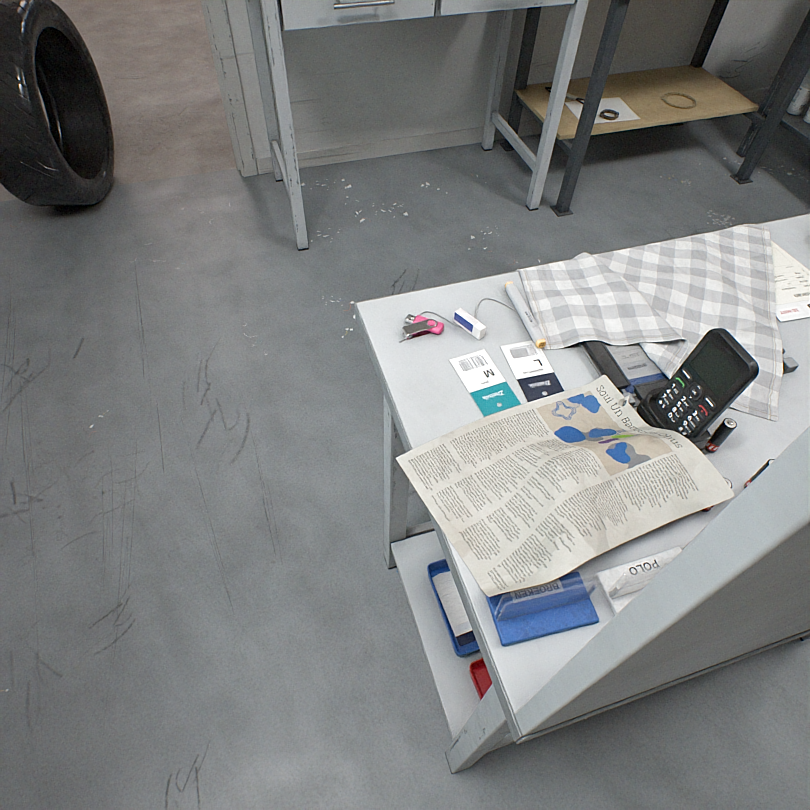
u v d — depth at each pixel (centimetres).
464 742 91.3
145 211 226.3
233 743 116.5
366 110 238.3
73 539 142.4
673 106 234.9
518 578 52.5
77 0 359.9
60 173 194.3
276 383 174.4
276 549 142.0
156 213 225.6
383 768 114.5
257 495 151.0
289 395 171.7
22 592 134.1
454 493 60.3
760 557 17.4
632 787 113.5
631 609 25.3
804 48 210.0
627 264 84.1
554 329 75.2
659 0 240.2
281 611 132.8
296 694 122.3
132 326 187.6
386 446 99.4
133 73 299.7
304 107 229.8
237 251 212.5
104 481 152.5
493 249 216.7
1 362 176.9
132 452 158.2
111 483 152.2
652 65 262.5
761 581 20.9
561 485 55.9
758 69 281.8
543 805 111.4
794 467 15.3
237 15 199.0
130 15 347.1
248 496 150.8
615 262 84.2
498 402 67.9
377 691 123.0
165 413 166.5
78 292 196.9
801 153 265.6
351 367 179.0
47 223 220.1
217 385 173.4
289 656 126.9
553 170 251.7
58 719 118.4
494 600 52.8
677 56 262.9
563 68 189.5
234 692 122.2
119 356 179.6
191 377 175.0
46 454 157.2
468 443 64.2
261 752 115.7
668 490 56.4
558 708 37.3
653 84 247.5
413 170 249.0
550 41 239.5
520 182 245.2
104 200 230.1
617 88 244.3
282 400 170.5
